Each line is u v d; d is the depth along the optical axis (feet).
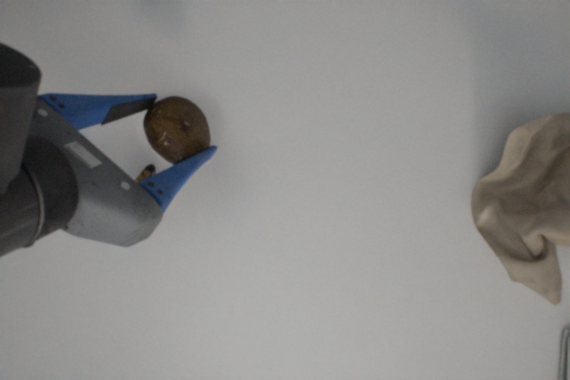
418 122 1.869
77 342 1.837
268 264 1.850
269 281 1.848
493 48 1.879
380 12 1.880
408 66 1.875
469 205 1.862
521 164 1.751
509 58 1.878
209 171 1.858
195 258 1.849
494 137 1.870
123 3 1.873
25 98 0.798
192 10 1.875
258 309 1.845
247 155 1.861
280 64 1.871
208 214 1.854
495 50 1.879
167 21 1.873
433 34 1.879
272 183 1.859
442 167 1.865
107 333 1.839
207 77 1.868
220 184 1.857
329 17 1.878
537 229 1.642
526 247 1.746
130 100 1.494
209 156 1.571
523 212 1.737
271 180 1.859
